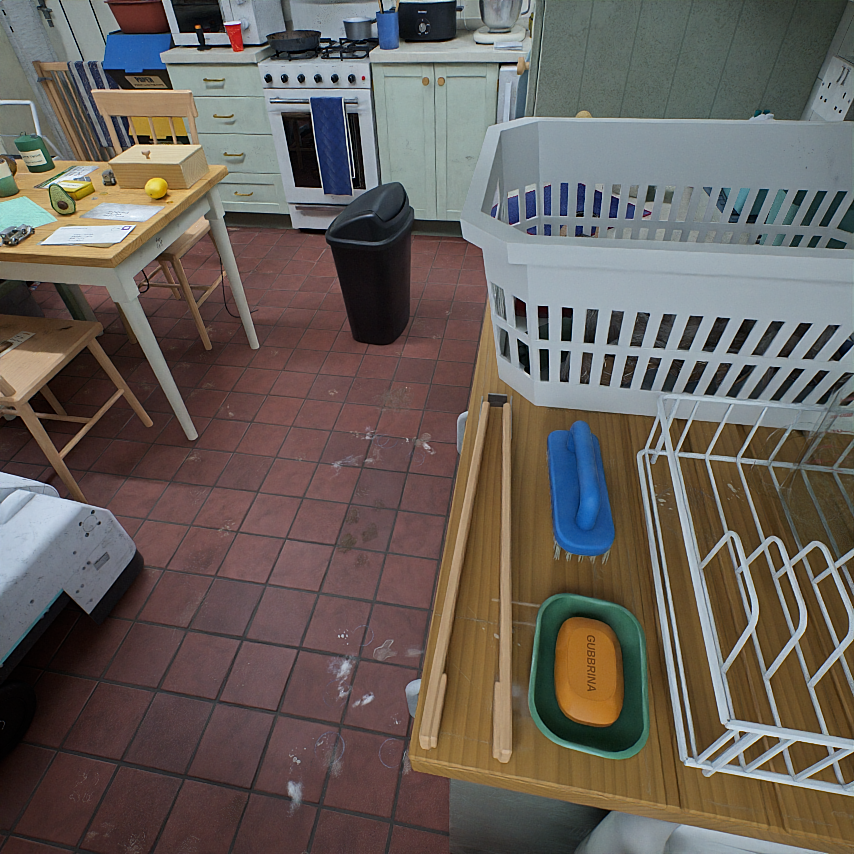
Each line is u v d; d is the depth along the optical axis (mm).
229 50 2604
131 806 1146
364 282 2107
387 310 2203
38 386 1502
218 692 1310
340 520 1668
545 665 442
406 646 1377
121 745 1232
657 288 520
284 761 1198
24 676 1353
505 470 573
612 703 403
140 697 1307
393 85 2548
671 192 1168
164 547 1618
